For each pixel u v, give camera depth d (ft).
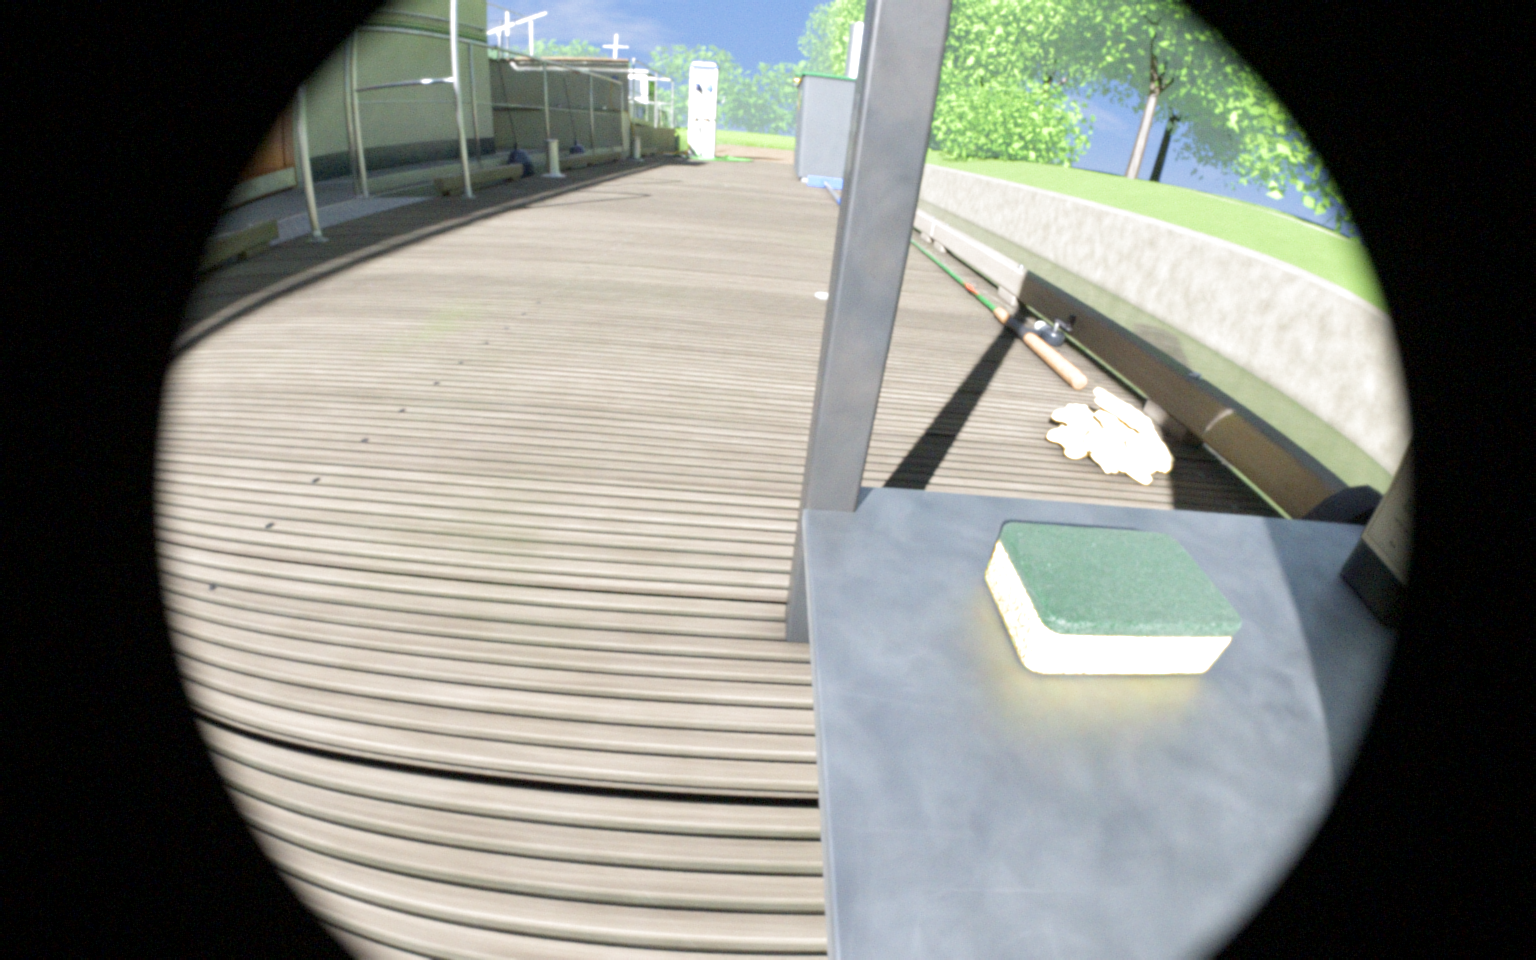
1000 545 0.834
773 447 1.925
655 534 1.467
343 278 3.340
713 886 0.787
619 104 20.455
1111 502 1.837
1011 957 0.442
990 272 4.559
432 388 2.069
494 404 1.999
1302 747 0.635
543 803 0.860
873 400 0.877
